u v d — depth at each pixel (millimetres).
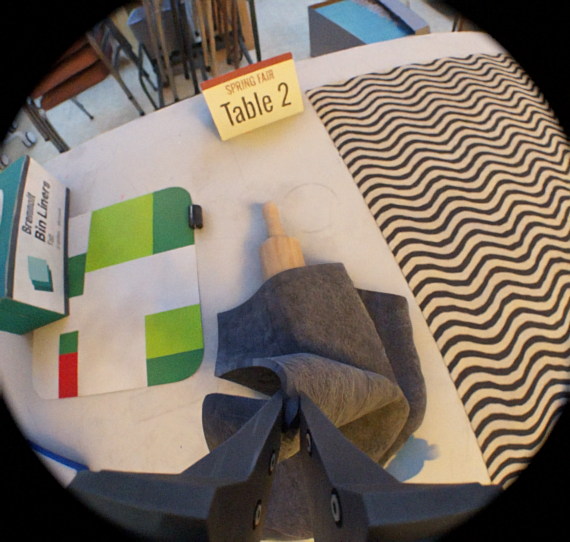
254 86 323
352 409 148
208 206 322
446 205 285
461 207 282
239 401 118
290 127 351
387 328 239
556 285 240
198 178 340
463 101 335
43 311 264
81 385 264
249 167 335
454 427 214
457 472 200
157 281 295
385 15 1188
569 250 249
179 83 1593
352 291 245
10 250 235
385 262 272
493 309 242
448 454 207
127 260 309
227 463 64
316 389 126
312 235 292
